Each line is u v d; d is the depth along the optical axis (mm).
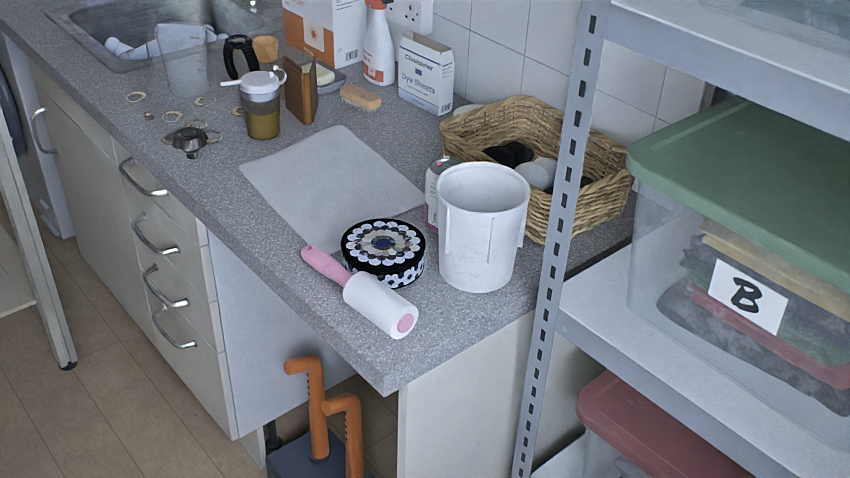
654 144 991
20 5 2035
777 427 949
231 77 1734
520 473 1334
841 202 907
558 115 1436
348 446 1741
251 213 1345
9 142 1861
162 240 1741
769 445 927
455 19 1635
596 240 1315
